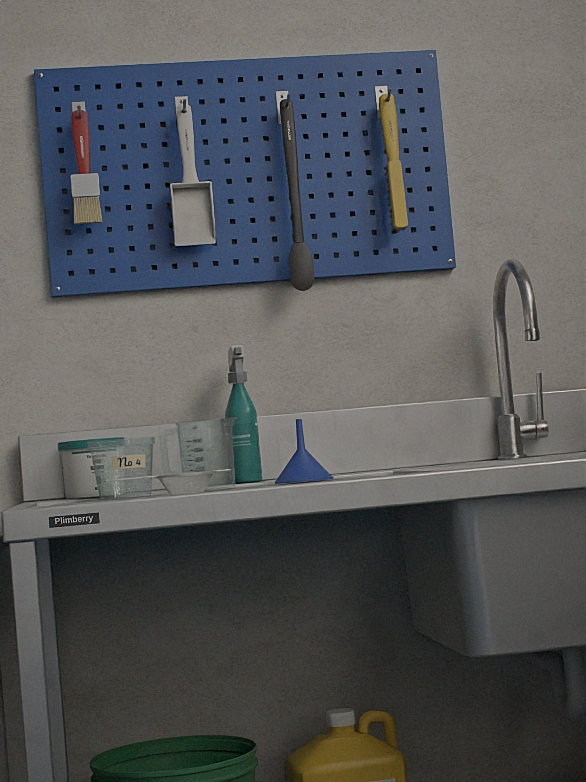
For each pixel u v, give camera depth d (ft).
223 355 8.766
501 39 9.119
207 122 8.765
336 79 8.889
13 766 8.461
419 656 8.822
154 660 8.606
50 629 8.284
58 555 8.566
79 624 8.559
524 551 7.030
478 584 7.001
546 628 7.036
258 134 8.804
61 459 8.233
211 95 8.778
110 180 8.666
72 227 8.619
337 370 8.856
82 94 8.673
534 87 9.130
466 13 9.097
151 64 8.740
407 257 8.885
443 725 8.818
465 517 7.011
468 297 8.993
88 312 8.672
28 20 8.724
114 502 6.616
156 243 8.681
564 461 6.914
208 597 8.671
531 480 6.885
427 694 8.816
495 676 8.879
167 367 8.717
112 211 8.657
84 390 8.642
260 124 8.809
